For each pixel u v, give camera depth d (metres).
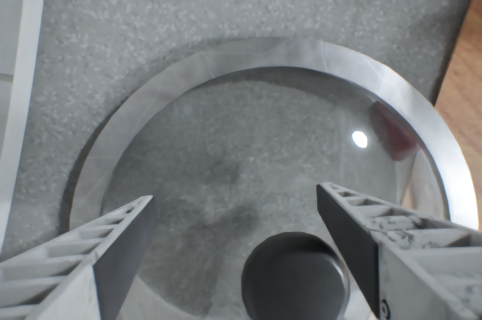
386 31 0.158
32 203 0.158
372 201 0.112
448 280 0.065
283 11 0.154
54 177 0.157
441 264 0.075
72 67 0.151
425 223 0.095
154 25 0.151
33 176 0.156
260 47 0.146
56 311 0.067
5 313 0.065
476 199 0.170
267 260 0.112
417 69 0.161
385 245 0.079
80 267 0.080
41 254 0.094
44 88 0.151
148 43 0.151
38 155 0.155
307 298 0.114
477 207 0.170
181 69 0.145
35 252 0.092
